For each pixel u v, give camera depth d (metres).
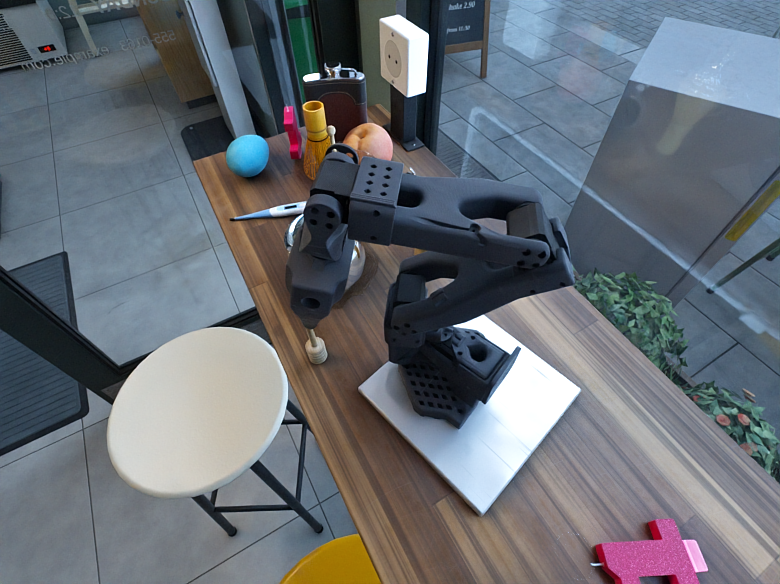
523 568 0.341
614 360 0.456
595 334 0.476
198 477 0.656
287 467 1.286
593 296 0.953
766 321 1.600
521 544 0.351
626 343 0.469
